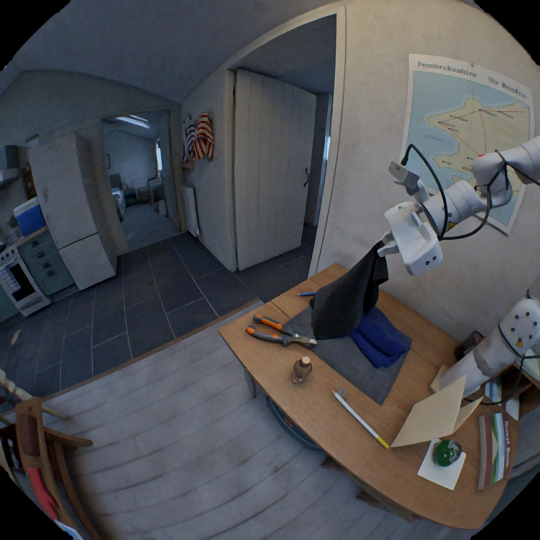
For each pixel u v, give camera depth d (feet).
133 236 8.483
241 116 3.456
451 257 1.287
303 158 5.474
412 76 0.753
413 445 0.627
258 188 5.028
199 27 1.232
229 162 4.153
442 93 0.649
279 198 5.757
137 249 7.285
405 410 0.878
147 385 2.755
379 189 1.714
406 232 0.905
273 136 4.335
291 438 2.280
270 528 0.820
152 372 3.030
